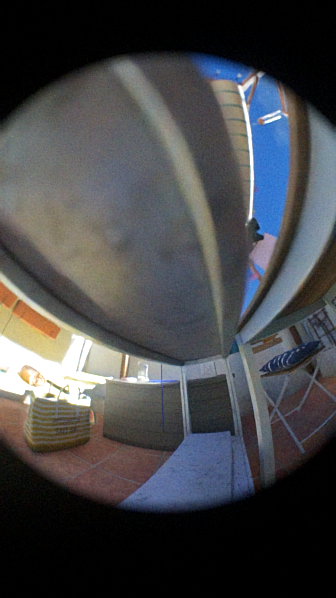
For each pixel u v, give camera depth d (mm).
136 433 417
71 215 83
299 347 348
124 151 54
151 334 286
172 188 78
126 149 53
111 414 528
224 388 560
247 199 52
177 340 332
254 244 402
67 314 181
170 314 213
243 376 891
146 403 589
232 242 74
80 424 315
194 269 139
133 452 272
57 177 55
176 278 149
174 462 114
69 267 126
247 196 50
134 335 291
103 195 77
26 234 82
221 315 152
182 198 84
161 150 56
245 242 73
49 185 57
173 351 446
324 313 567
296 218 104
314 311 331
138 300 179
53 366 819
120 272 138
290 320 374
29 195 54
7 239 75
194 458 123
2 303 414
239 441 195
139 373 928
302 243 110
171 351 444
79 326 197
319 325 600
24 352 554
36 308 135
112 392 666
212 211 59
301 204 86
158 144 52
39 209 69
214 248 78
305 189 69
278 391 605
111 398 628
